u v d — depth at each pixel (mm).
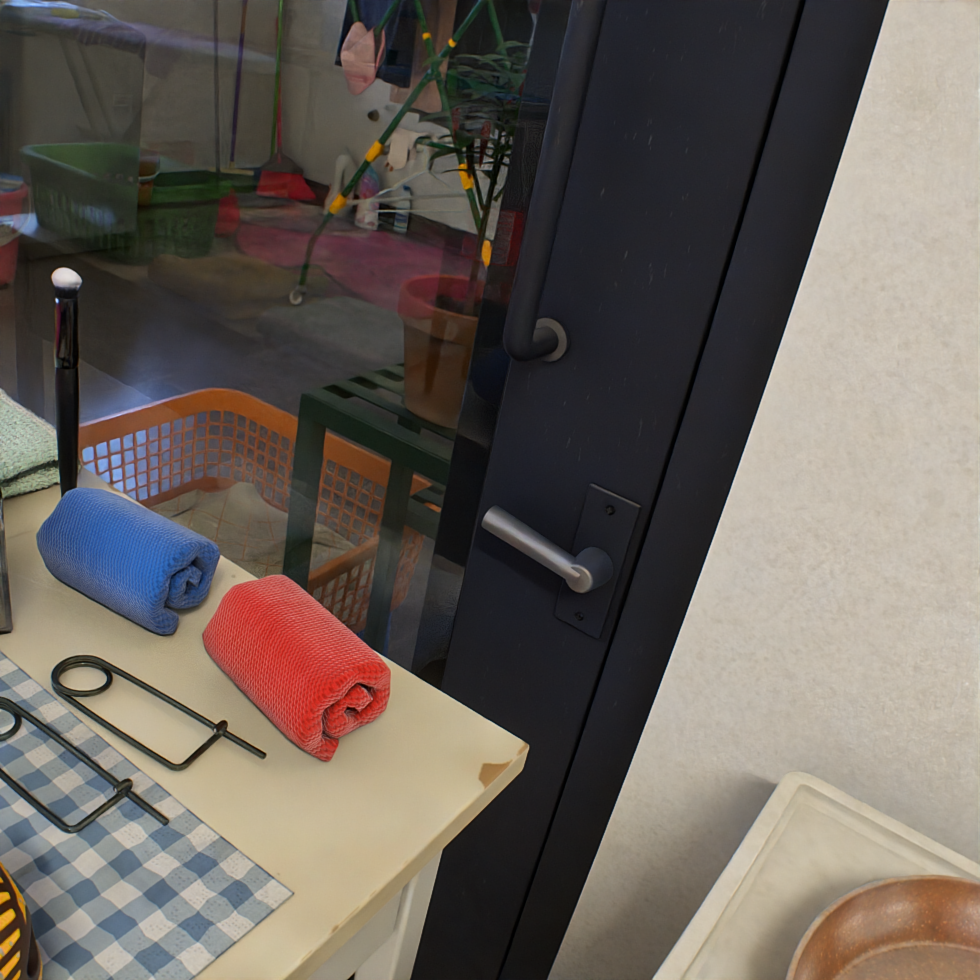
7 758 362
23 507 523
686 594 486
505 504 545
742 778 471
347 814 376
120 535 439
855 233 364
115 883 323
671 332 456
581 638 543
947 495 374
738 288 423
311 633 398
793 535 417
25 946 245
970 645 386
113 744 382
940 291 353
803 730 443
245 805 369
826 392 390
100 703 402
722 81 406
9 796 345
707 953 327
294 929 323
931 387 365
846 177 360
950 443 367
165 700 405
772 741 454
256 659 396
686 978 315
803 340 389
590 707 561
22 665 412
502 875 644
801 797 409
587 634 540
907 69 335
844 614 414
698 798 490
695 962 321
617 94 434
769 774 461
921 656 400
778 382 401
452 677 611
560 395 502
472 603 582
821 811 404
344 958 425
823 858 379
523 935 640
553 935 623
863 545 400
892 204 353
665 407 470
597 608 527
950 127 333
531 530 517
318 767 396
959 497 372
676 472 469
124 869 329
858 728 426
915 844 385
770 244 409
